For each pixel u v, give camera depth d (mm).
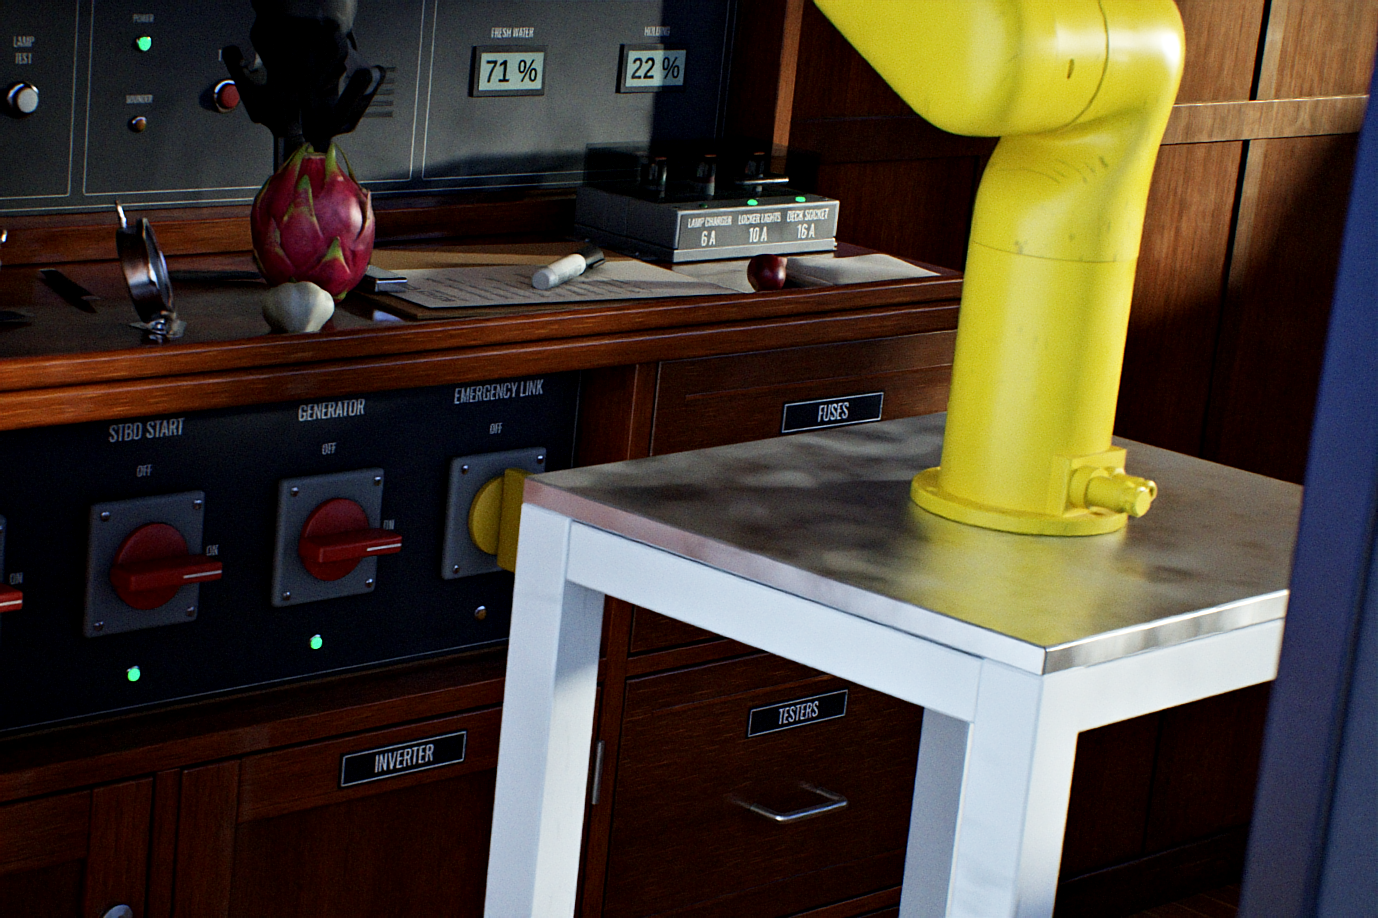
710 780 2655
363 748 2376
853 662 1753
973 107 1790
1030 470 1889
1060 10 1795
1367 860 957
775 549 1798
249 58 2419
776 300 2538
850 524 1867
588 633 1921
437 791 2448
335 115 2384
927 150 3342
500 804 1951
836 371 2637
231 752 2288
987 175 1893
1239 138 3712
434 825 2455
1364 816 956
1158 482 2041
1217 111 3670
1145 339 3696
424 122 2710
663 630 2570
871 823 2817
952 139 3365
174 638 2292
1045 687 1670
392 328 2272
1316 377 3955
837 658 1760
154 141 2525
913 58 1810
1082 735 3804
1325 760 958
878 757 2801
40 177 2461
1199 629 1763
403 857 2440
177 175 2548
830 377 2633
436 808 2451
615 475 1925
